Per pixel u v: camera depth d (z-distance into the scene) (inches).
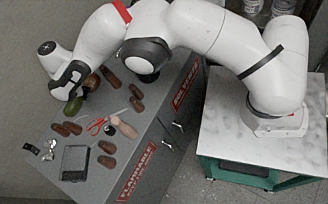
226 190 63.97
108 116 40.79
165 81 41.39
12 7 30.91
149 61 19.74
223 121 34.43
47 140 42.33
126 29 21.77
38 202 47.18
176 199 66.10
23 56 34.73
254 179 55.69
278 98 19.11
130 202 45.35
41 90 39.68
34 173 45.53
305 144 30.58
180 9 18.18
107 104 42.37
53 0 35.43
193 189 66.09
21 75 35.59
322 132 30.68
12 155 39.63
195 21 18.19
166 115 44.17
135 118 39.85
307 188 59.68
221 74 37.61
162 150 50.23
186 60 42.17
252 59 19.28
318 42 39.60
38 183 47.51
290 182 40.58
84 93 41.31
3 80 33.53
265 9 48.12
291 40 20.43
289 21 21.37
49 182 50.26
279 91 19.05
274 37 21.23
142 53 19.37
